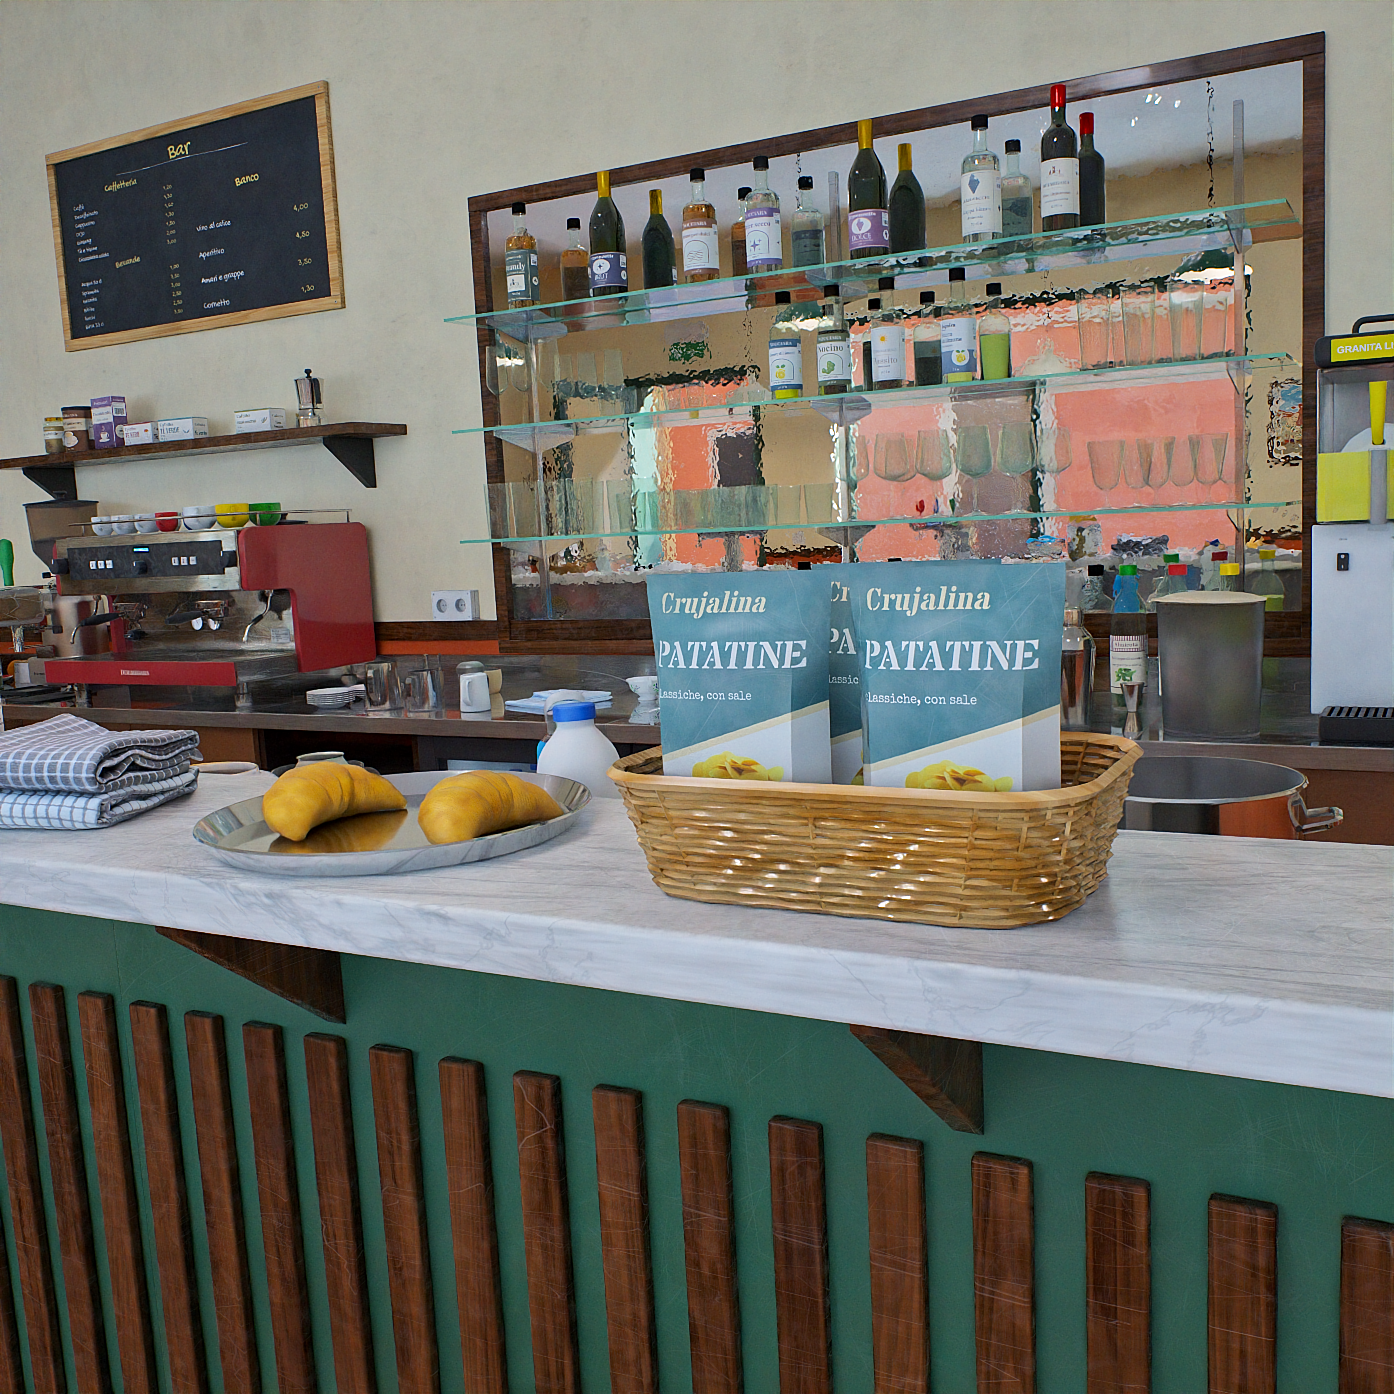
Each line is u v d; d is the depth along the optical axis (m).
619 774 0.832
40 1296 1.454
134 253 4.303
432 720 3.202
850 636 0.868
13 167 4.533
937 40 3.044
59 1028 1.378
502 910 0.837
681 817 0.817
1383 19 2.634
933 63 3.055
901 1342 0.962
